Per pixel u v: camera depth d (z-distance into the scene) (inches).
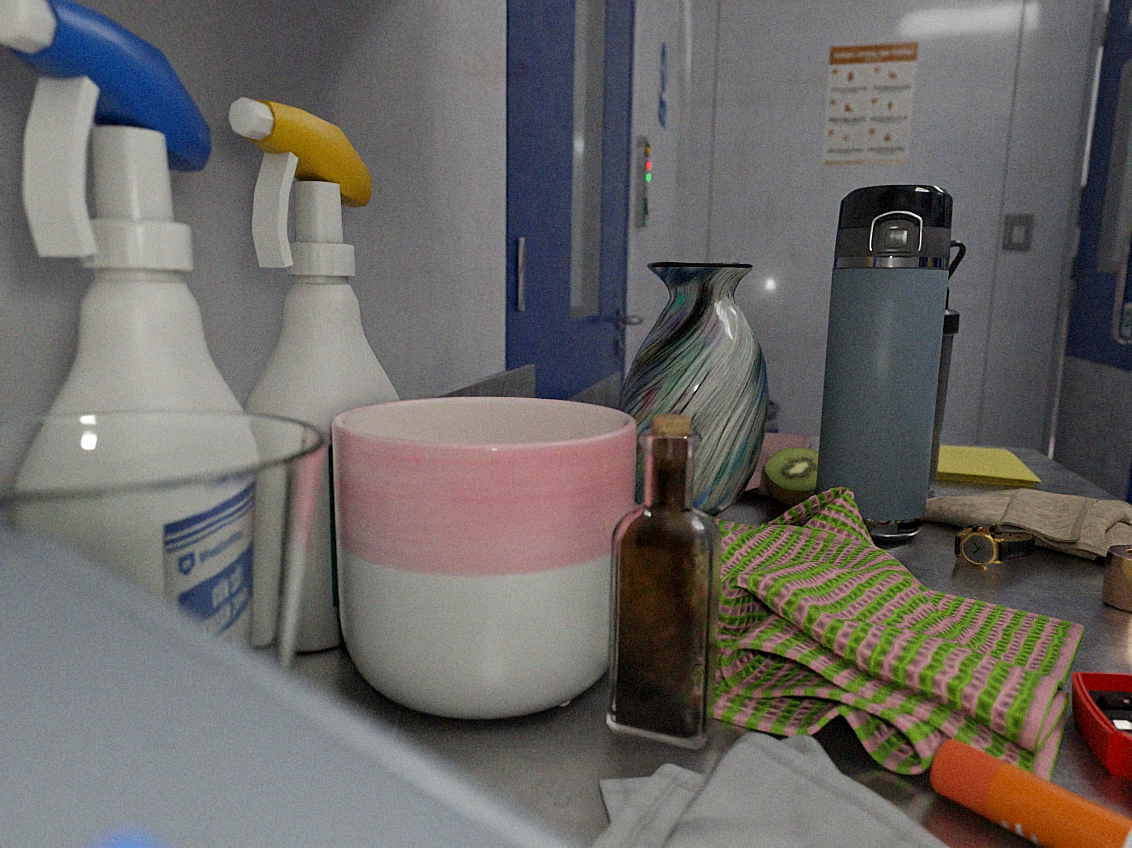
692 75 124.95
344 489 13.80
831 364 24.35
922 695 13.76
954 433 124.36
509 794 12.01
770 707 14.40
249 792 3.22
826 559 20.45
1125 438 95.55
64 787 2.92
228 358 23.55
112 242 10.82
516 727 13.80
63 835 2.76
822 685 13.96
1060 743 13.69
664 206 117.23
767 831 10.79
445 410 17.54
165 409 10.94
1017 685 13.40
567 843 3.71
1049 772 12.66
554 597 13.29
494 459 12.59
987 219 118.88
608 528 13.88
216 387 12.03
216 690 3.64
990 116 116.80
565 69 58.82
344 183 16.74
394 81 32.79
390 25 32.22
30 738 3.04
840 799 11.40
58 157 9.85
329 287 16.48
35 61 9.69
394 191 33.27
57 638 3.53
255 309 24.66
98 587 3.96
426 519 12.81
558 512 13.07
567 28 58.75
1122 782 12.66
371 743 3.77
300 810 3.25
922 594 17.59
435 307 38.01
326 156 16.07
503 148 46.33
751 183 125.41
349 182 16.85
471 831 3.53
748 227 126.49
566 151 60.37
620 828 11.17
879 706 13.11
